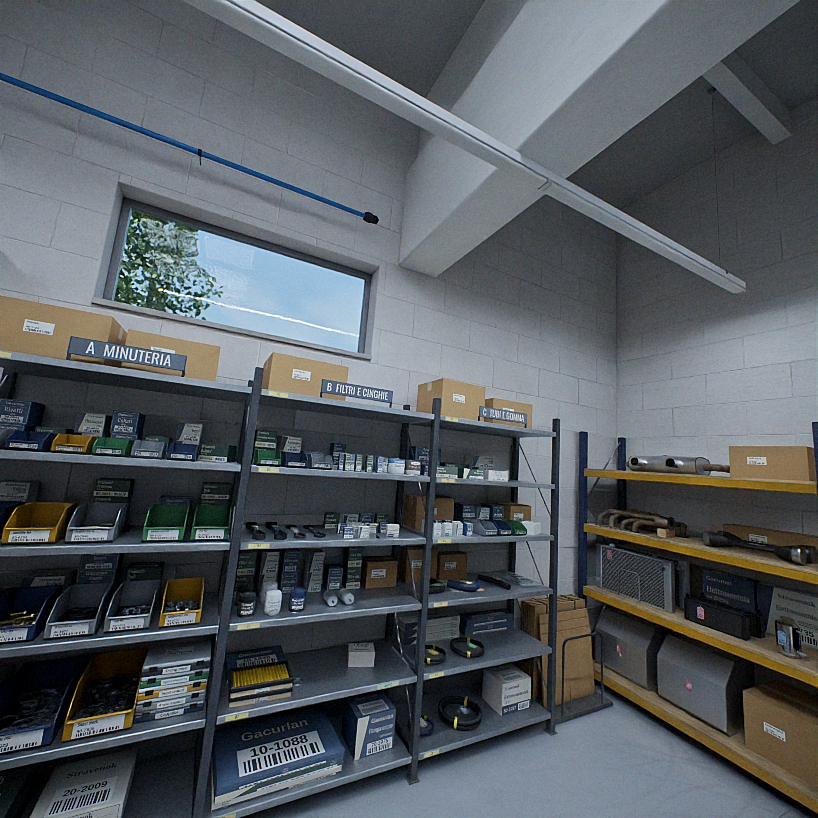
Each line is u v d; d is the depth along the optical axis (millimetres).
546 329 3326
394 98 1385
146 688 1515
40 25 1884
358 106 2674
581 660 2776
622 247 3850
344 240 2525
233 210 2221
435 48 2546
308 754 1773
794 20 2241
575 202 1836
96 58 1980
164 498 1807
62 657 1698
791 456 2179
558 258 3490
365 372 2502
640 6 1177
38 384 1750
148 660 1564
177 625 1559
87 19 1978
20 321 1451
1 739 1296
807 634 2235
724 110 2809
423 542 2074
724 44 1191
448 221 2161
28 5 1870
